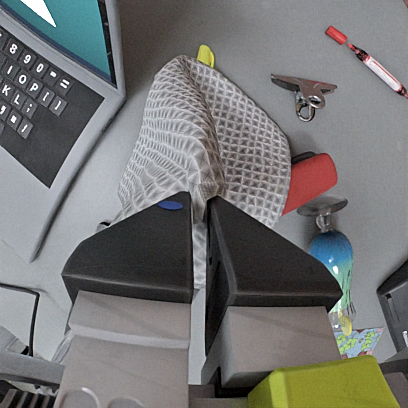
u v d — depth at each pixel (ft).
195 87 0.545
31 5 0.458
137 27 0.694
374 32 0.713
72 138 0.728
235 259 0.186
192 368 1.024
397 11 0.698
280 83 0.758
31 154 0.729
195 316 0.953
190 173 0.314
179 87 0.515
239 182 0.664
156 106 0.523
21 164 0.734
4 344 2.025
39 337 0.970
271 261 0.190
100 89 0.697
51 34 0.533
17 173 0.741
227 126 0.719
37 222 0.787
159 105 0.510
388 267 0.952
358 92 0.772
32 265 0.880
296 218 0.877
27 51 0.636
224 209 0.287
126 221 0.220
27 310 0.932
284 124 0.798
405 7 0.696
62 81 0.674
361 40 0.721
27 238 0.799
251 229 0.243
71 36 0.491
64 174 0.755
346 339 1.031
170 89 0.514
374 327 1.035
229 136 0.715
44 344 0.980
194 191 0.301
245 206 0.650
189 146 0.351
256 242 0.218
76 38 0.489
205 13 0.692
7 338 1.995
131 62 0.727
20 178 0.746
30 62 0.646
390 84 0.741
